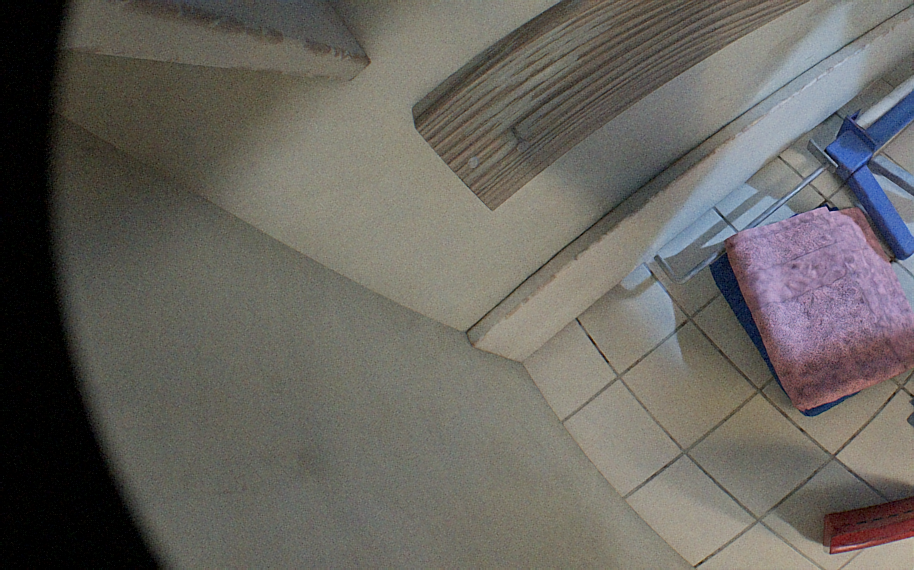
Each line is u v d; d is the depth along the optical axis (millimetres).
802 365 397
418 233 209
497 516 149
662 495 336
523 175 247
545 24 197
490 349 322
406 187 184
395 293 208
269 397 60
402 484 103
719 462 365
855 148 532
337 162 131
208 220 61
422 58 154
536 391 367
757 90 456
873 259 486
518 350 366
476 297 295
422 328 229
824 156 526
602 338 423
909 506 318
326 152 122
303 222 121
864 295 447
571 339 417
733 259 451
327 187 130
